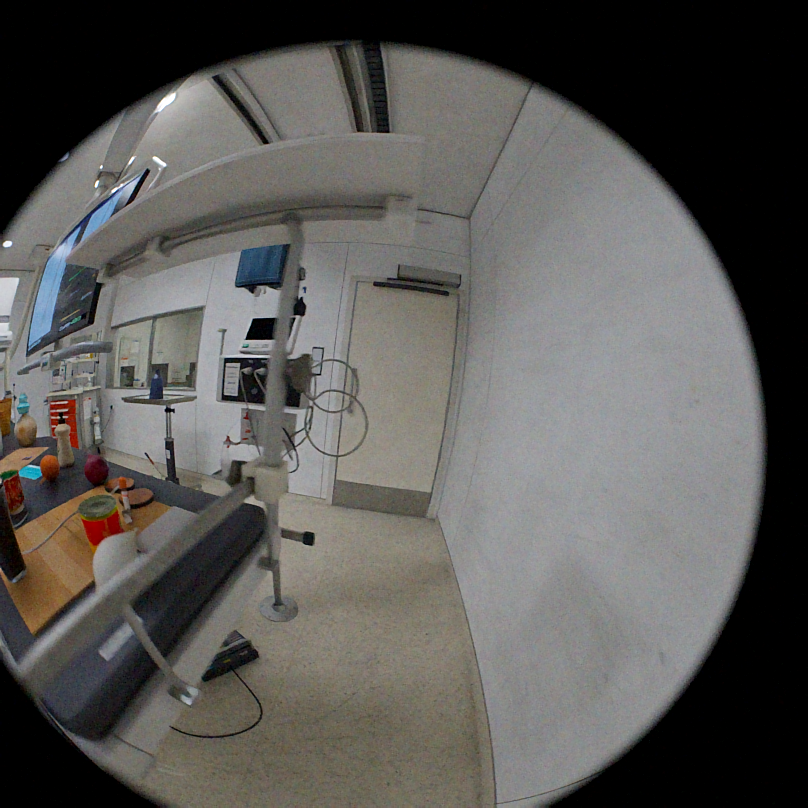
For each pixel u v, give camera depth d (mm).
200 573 322
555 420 771
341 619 1202
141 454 2756
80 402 2050
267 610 1172
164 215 237
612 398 467
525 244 850
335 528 2126
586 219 365
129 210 178
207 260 2100
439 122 579
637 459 364
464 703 668
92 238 194
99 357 2552
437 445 2278
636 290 289
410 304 2029
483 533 1282
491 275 1384
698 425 167
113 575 202
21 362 1364
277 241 421
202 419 2509
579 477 602
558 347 739
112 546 221
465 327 2010
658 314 237
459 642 1042
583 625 389
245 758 355
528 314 955
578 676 296
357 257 1972
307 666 880
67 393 1904
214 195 226
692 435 186
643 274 239
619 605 297
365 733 559
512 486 1061
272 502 372
